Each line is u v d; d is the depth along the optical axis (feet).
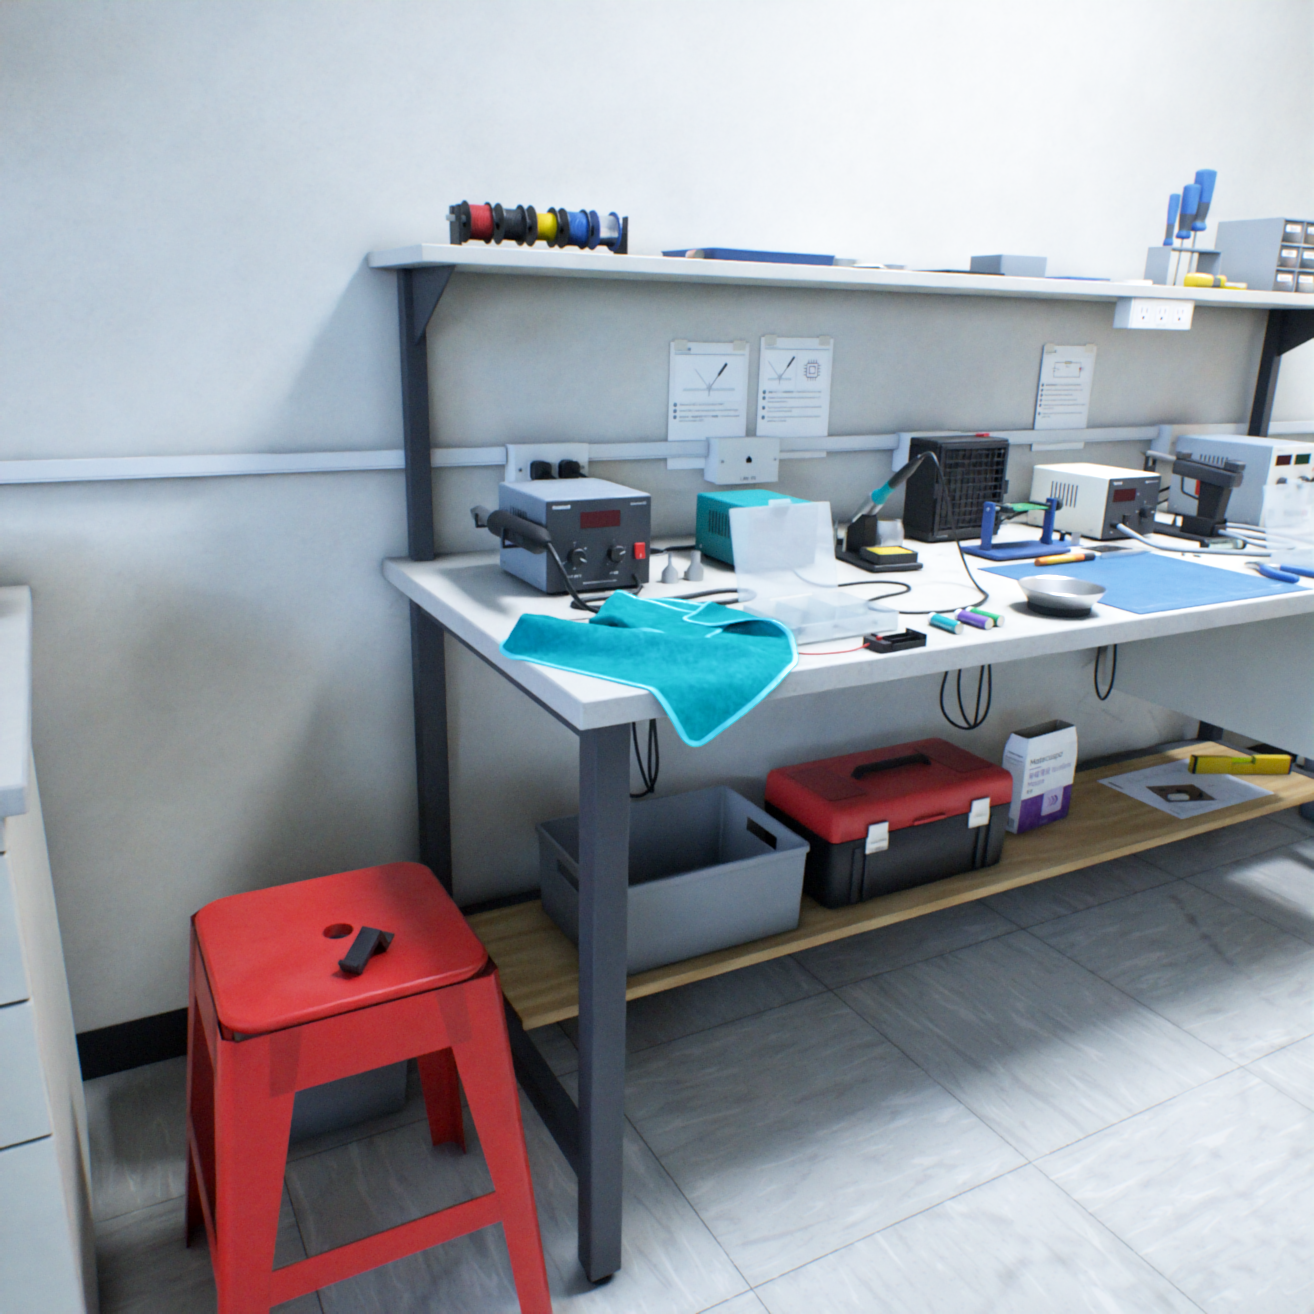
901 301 6.341
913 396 6.566
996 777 6.304
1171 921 6.971
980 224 6.464
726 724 3.592
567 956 5.465
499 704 5.802
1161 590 5.001
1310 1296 4.267
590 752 3.594
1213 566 5.553
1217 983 6.315
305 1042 3.365
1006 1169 4.873
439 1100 4.840
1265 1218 4.639
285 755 5.327
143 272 4.507
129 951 5.219
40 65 4.166
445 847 5.634
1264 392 7.907
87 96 4.261
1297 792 7.668
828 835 5.831
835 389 6.286
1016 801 6.865
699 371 5.833
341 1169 4.775
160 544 4.811
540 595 4.647
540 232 4.759
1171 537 6.357
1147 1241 4.506
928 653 4.014
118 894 5.124
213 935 3.751
